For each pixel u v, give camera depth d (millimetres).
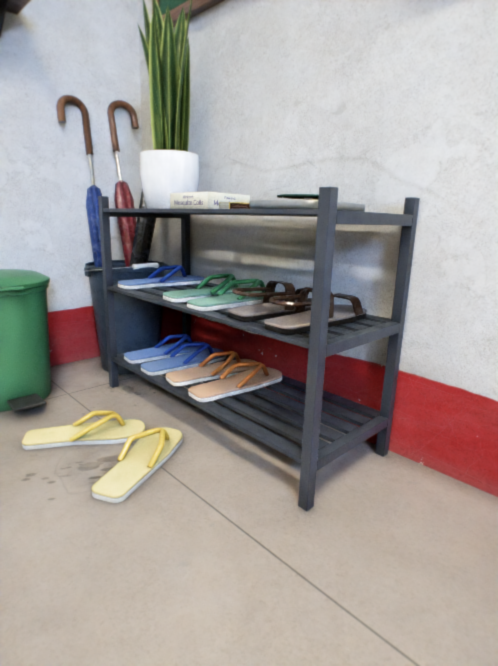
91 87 1259
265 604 534
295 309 800
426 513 711
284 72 947
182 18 1018
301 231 984
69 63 1204
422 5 717
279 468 830
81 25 1205
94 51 1244
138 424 957
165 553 611
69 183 1273
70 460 835
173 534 648
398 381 865
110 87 1298
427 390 823
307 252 981
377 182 829
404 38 748
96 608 521
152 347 1276
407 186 788
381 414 866
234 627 502
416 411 847
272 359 1121
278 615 519
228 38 1052
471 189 710
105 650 470
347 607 532
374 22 782
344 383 964
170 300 938
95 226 1283
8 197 1168
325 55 866
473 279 730
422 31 724
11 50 1102
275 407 891
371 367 906
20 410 980
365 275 882
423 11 718
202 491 753
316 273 615
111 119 1291
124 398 1127
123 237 1322
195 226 1269
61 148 1237
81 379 1248
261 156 1036
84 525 661
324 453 720
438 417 816
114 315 1151
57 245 1286
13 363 1010
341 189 890
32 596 534
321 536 653
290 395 960
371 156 830
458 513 712
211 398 911
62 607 520
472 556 620
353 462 857
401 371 857
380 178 824
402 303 796
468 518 701
